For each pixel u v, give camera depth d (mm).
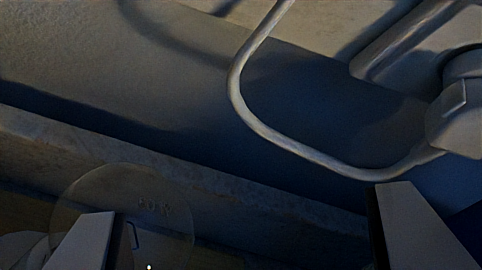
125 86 632
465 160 666
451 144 509
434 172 679
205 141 671
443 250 213
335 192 707
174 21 581
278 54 597
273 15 489
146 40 596
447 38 497
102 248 231
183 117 652
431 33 495
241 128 657
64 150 611
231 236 675
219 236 676
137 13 578
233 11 515
